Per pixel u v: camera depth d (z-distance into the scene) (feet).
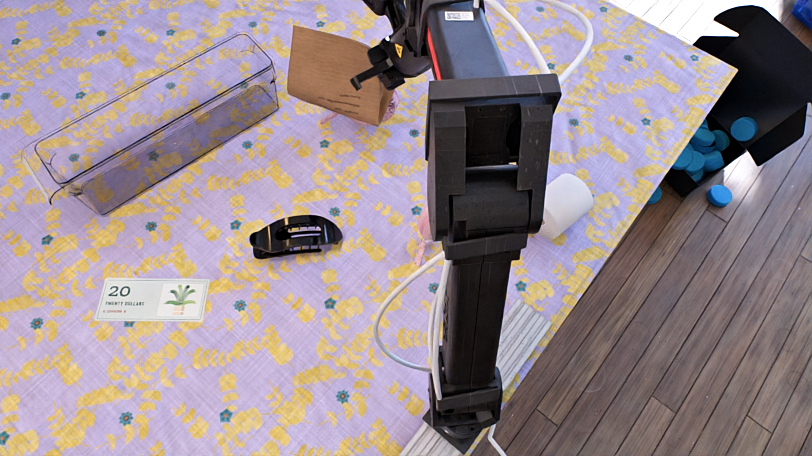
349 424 2.288
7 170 2.818
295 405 2.317
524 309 2.475
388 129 3.007
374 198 2.800
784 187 6.303
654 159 2.963
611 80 3.219
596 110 3.110
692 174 5.949
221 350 2.417
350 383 2.366
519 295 2.576
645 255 5.846
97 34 3.278
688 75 3.255
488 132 1.268
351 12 3.423
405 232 2.714
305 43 2.544
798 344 5.433
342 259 2.637
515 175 1.326
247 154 2.904
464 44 1.408
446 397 1.795
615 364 5.292
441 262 2.644
